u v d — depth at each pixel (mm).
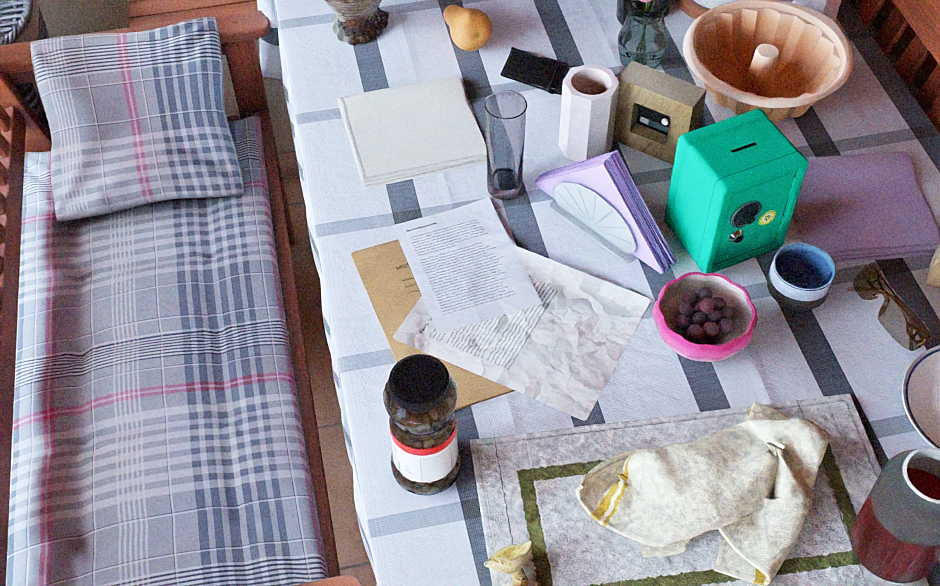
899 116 1760
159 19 2465
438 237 1609
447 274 1565
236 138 2209
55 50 2030
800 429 1340
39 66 2031
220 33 2137
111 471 1727
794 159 1461
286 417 1801
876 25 3058
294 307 1992
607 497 1338
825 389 1446
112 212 2055
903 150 1713
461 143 1729
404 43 1885
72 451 1766
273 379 1845
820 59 1776
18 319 1938
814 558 1296
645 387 1450
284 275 2038
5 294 1860
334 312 1530
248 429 1782
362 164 1703
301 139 1742
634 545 1309
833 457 1379
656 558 1299
